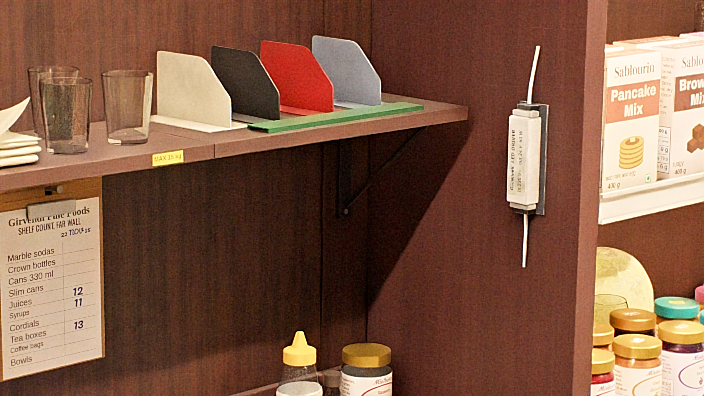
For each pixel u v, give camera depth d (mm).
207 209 2409
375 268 2627
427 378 2579
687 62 2466
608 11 2921
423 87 2505
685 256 3185
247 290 2483
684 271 3190
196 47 2352
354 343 2649
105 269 2306
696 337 2591
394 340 2618
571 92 2313
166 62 2275
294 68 2365
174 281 2389
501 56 2392
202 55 2361
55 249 2216
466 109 2410
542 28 2333
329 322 2606
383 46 2552
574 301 2357
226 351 2474
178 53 2259
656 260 3125
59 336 2241
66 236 2225
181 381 2426
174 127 2219
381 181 2593
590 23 2283
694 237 3195
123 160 2022
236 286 2468
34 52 2178
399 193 2569
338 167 2568
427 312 2560
